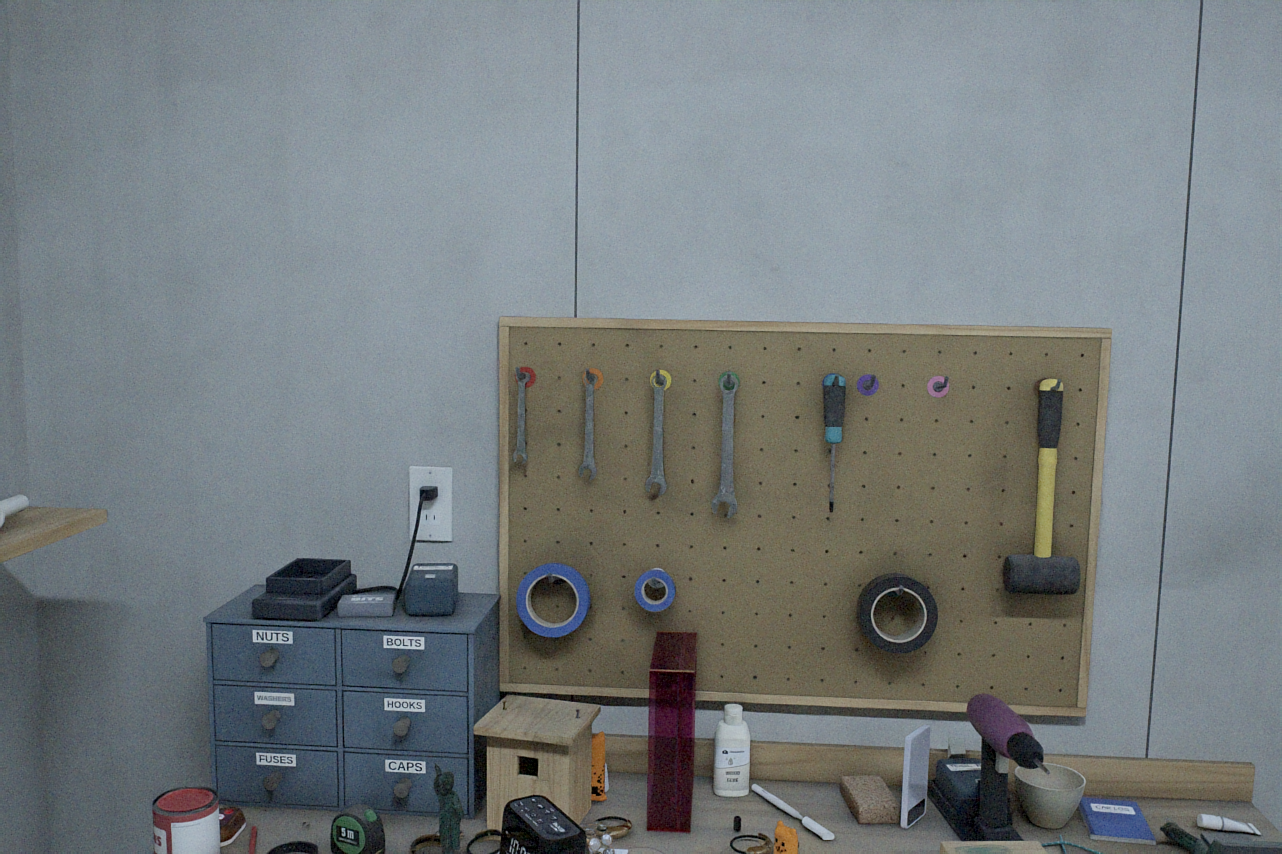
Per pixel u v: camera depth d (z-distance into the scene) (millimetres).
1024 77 1737
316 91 1827
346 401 1886
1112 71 1725
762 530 1831
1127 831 1708
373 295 1860
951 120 1753
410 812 1742
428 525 1892
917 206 1773
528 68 1796
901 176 1770
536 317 1818
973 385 1776
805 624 1845
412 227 1842
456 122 1815
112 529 1948
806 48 1758
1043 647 1818
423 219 1839
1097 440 1769
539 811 1581
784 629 1848
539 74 1795
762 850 1622
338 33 1813
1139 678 1835
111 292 1896
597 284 1829
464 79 1806
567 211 1818
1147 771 1835
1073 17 1720
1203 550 1802
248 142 1846
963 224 1771
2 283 1863
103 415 1924
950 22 1736
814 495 1818
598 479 1843
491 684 1836
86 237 1888
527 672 1893
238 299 1880
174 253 1879
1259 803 1844
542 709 1738
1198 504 1794
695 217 1803
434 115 1817
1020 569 1732
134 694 1982
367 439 1891
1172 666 1829
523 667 1895
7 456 1888
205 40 1832
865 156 1770
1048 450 1729
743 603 1849
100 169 1872
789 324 1786
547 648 1885
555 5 1780
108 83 1853
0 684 1884
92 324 1906
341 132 1832
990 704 1671
